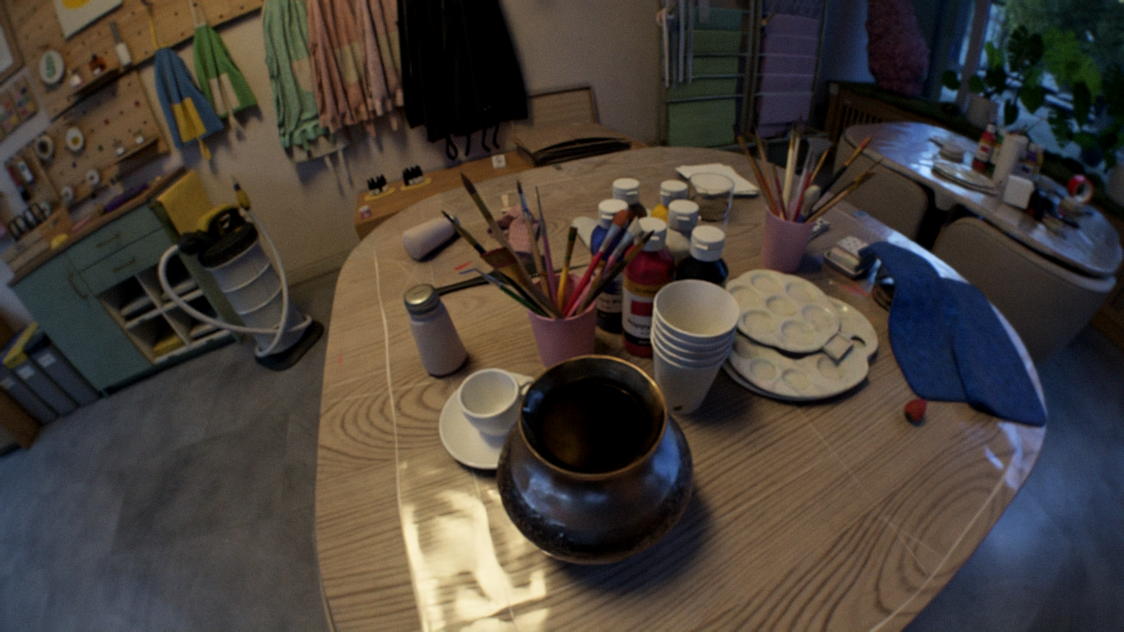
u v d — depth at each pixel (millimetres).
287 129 1547
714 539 302
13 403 1228
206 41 1172
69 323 1232
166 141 1376
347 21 1383
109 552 908
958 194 762
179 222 1328
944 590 671
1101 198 976
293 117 1529
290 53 1366
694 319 384
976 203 719
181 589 857
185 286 1506
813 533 287
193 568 918
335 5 1314
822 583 254
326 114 1605
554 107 2073
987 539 718
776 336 430
